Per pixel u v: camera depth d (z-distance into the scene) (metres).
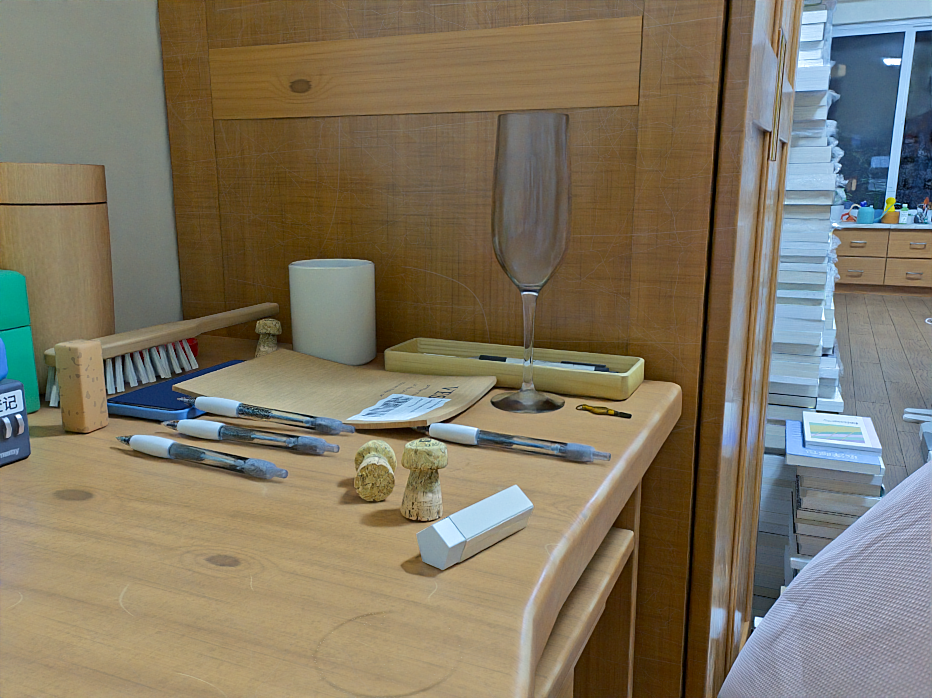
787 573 1.501
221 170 0.864
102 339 0.659
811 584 0.315
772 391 1.588
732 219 0.671
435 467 0.408
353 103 0.782
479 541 0.373
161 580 0.354
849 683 0.269
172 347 0.710
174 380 0.656
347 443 0.532
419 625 0.318
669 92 0.661
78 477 0.475
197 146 0.868
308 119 0.808
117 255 0.839
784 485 1.613
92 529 0.405
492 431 0.557
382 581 0.352
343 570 0.362
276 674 0.288
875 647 0.266
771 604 1.669
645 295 0.700
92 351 0.551
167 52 0.861
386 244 0.798
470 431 0.525
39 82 0.744
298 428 0.564
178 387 0.602
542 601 0.346
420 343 0.767
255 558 0.374
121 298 0.849
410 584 0.350
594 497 0.447
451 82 0.736
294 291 0.735
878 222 6.410
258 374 0.658
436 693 0.277
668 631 0.751
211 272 0.893
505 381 0.667
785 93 1.082
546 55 0.696
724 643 1.027
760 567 1.664
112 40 0.813
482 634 0.312
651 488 0.731
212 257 0.889
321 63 0.788
